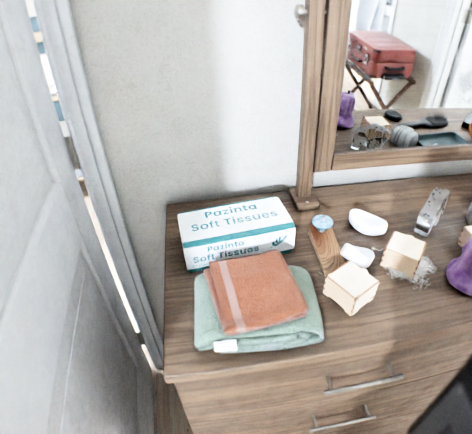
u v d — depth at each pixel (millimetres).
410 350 610
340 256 708
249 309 559
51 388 507
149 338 1288
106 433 714
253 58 725
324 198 892
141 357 1261
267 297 572
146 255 1038
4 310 431
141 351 1282
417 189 907
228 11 658
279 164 901
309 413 733
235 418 694
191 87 749
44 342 519
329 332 579
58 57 659
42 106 646
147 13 640
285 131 844
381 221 760
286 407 690
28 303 491
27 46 583
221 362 547
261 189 942
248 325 527
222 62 723
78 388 621
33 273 526
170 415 1272
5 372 391
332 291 621
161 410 1288
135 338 1221
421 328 567
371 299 624
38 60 636
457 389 241
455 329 570
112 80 715
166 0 630
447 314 584
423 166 959
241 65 732
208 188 920
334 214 837
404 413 859
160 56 698
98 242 950
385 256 675
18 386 413
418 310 598
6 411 372
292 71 752
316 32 628
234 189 932
